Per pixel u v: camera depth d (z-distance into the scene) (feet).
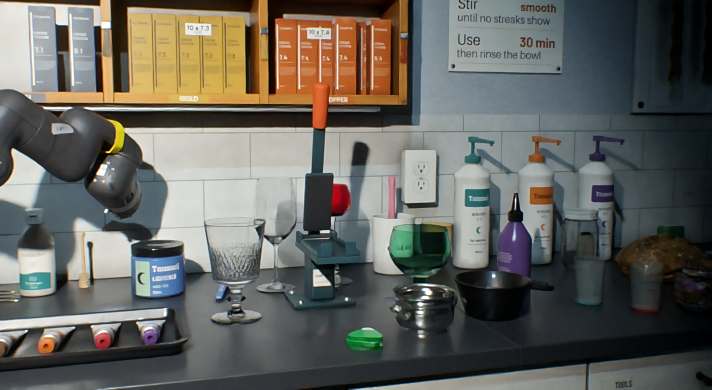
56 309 4.079
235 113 5.003
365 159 5.279
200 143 4.931
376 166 5.309
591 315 3.975
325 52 4.888
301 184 5.162
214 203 5.000
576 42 5.702
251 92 4.932
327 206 4.241
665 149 6.015
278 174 5.107
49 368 3.133
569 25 5.669
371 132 5.270
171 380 2.994
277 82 4.815
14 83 4.567
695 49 5.961
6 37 4.527
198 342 3.493
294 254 5.201
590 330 3.698
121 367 3.147
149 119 4.819
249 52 4.964
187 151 4.912
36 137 3.601
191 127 4.902
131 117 4.785
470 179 5.079
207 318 3.904
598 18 5.736
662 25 5.846
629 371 3.701
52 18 4.247
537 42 5.587
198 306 4.148
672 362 3.773
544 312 4.034
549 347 3.484
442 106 5.436
